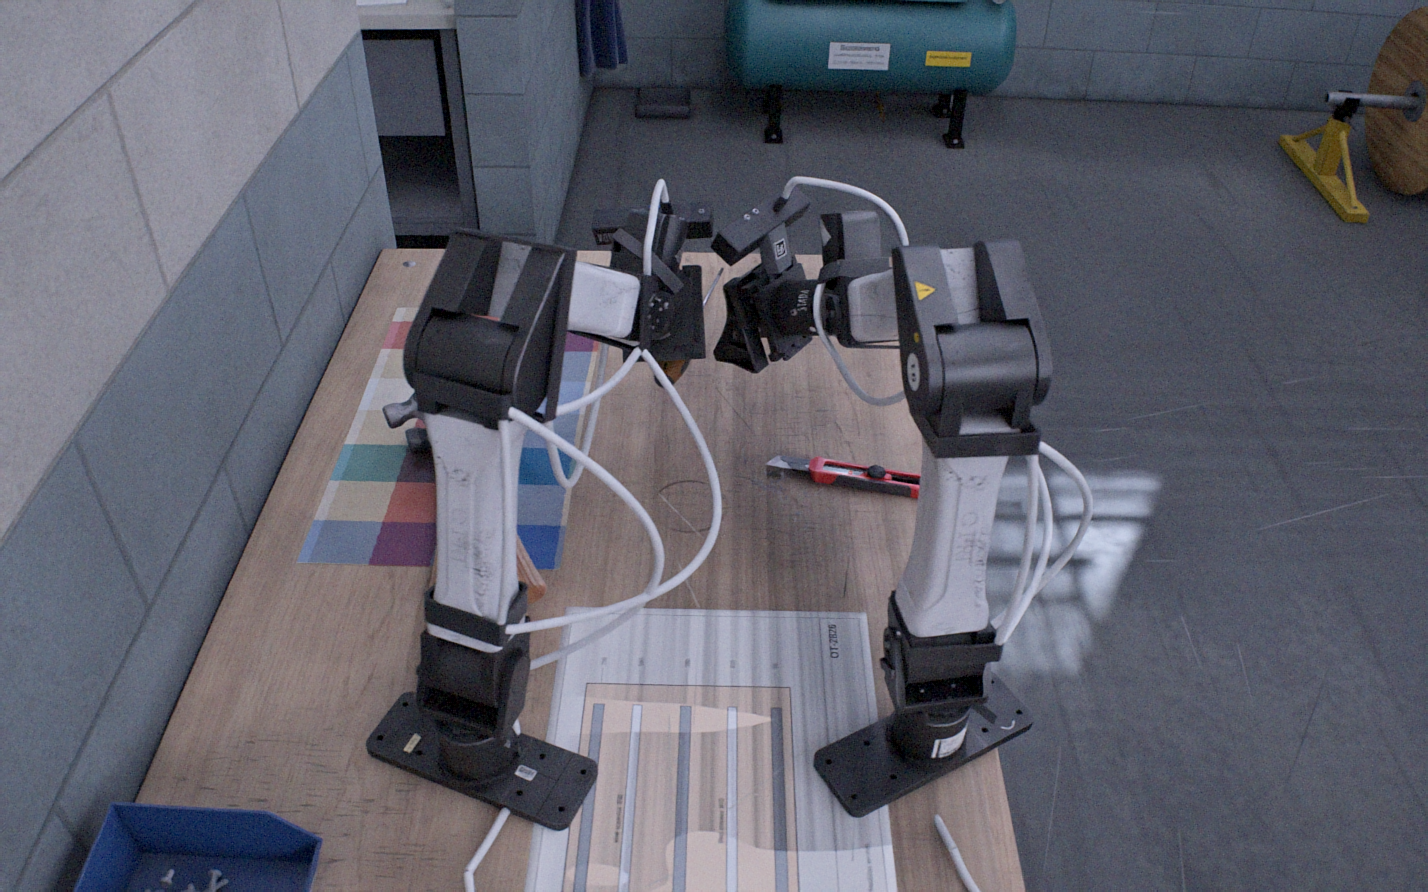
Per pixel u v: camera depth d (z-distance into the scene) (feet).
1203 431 9.197
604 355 3.679
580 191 12.214
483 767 3.111
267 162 4.049
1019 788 6.601
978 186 12.448
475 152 9.674
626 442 4.375
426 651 2.974
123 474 3.083
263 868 2.964
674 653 3.582
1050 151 13.180
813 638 3.636
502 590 2.790
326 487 4.153
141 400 3.178
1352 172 13.012
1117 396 9.543
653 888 2.963
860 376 4.722
